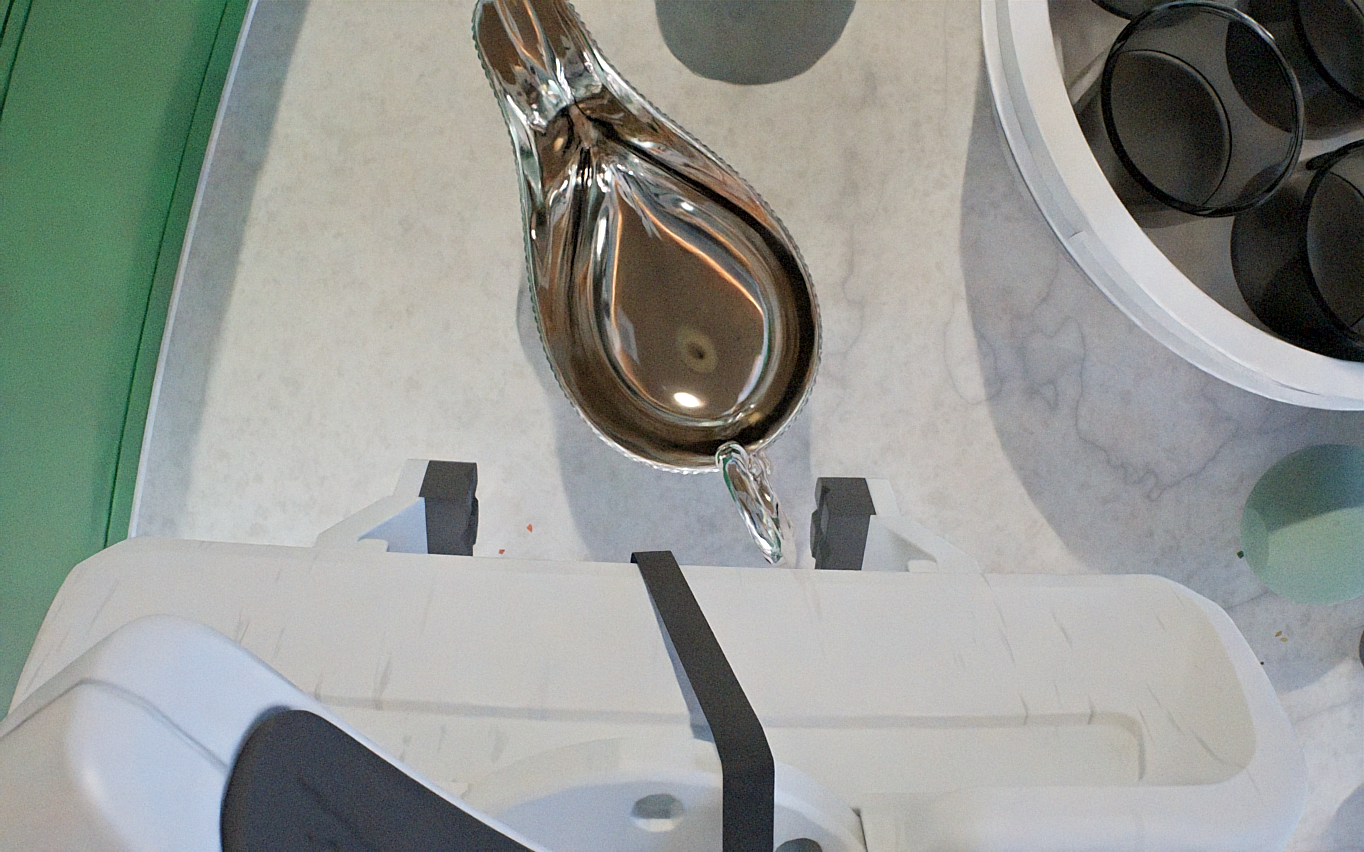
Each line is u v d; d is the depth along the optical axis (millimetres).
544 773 136
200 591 176
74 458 409
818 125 427
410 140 441
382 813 78
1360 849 438
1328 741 434
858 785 156
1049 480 434
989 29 346
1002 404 432
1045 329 428
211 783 68
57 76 330
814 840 140
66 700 65
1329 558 370
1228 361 337
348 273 448
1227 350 327
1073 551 436
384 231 445
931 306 431
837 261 432
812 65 424
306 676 162
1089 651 180
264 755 71
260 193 448
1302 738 435
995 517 437
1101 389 428
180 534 467
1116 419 429
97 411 418
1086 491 433
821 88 425
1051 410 431
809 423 439
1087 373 428
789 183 430
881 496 236
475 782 151
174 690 70
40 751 63
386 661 167
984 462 435
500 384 448
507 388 448
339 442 456
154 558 182
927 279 430
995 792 137
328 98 442
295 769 73
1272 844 138
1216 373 352
